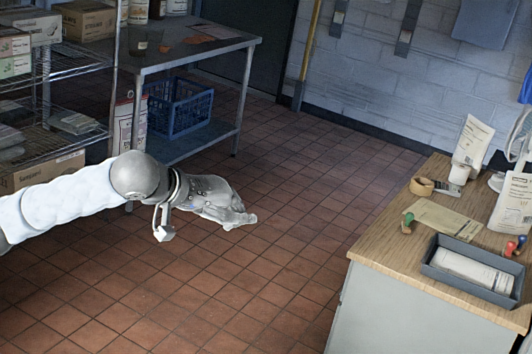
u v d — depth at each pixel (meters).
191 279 3.000
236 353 2.596
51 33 2.907
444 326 1.989
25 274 2.812
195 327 2.696
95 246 3.103
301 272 3.221
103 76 5.391
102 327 2.593
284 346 2.687
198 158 4.239
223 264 3.161
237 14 5.596
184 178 0.909
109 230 3.254
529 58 4.415
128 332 2.594
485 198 2.650
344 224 3.767
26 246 3.001
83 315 2.637
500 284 2.033
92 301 2.728
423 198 2.533
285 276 3.163
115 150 3.382
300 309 2.940
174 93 4.270
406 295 2.021
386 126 5.141
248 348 2.636
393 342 2.110
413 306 2.022
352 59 5.089
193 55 3.330
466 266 2.099
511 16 4.270
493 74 4.576
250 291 2.997
